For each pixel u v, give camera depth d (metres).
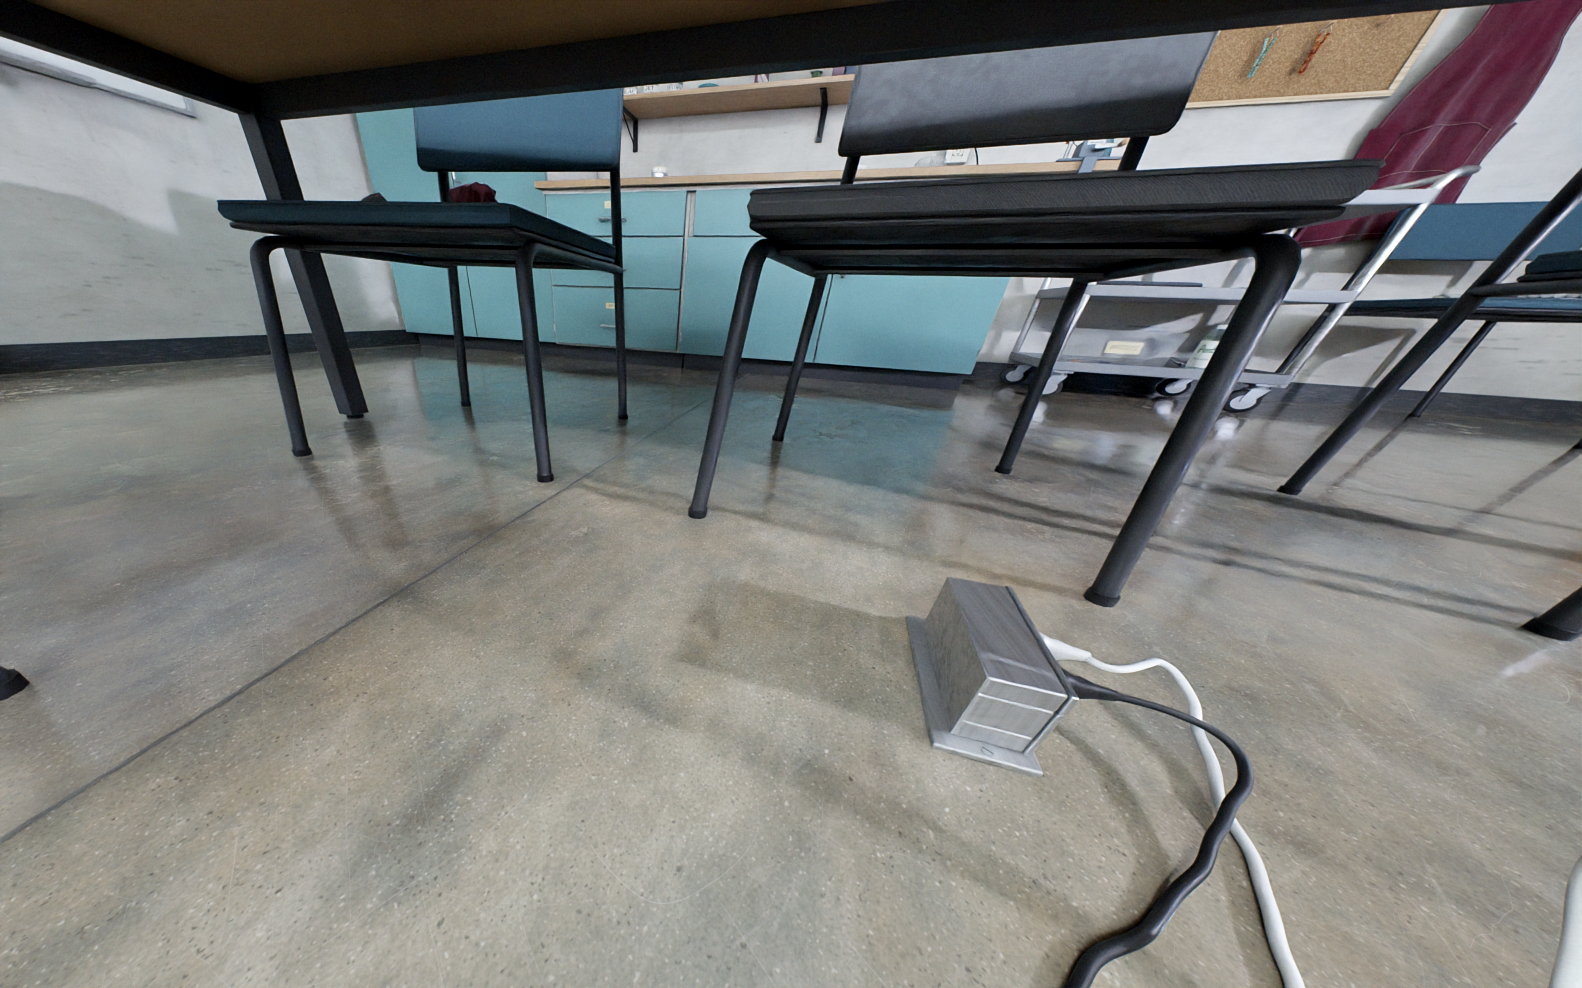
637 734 0.295
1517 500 0.802
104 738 0.278
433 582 0.443
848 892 0.220
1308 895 0.226
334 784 0.258
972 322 1.566
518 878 0.220
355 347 2.230
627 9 0.489
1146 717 0.325
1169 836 0.250
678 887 0.219
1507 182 1.398
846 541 0.556
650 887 0.218
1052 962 0.199
